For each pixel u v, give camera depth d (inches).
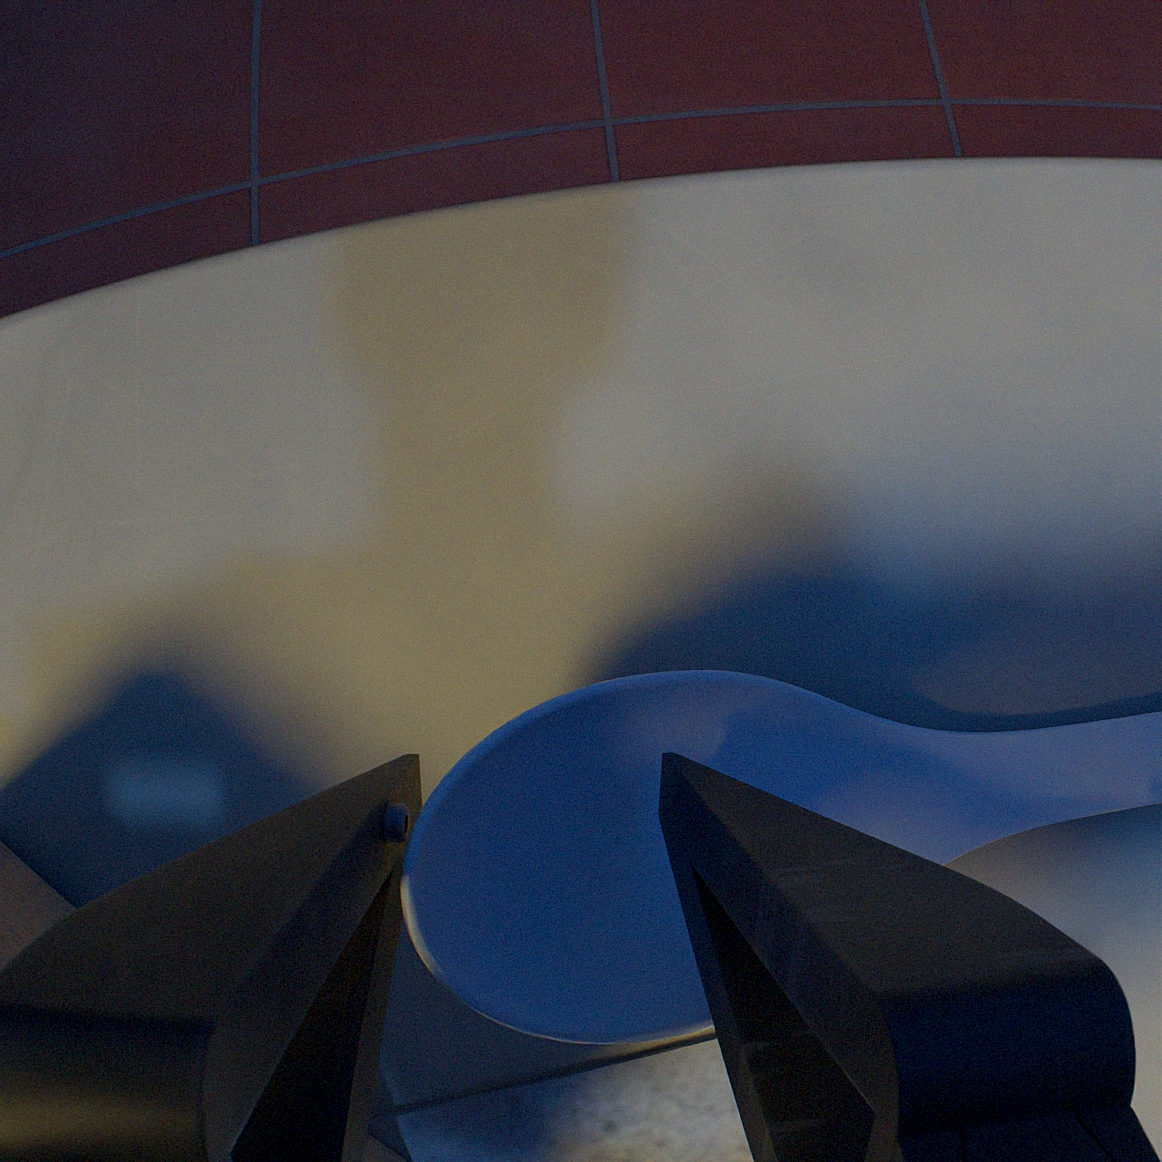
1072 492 7.26
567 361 6.19
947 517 6.98
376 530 5.84
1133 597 7.41
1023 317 7.15
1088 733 7.01
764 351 6.58
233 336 5.49
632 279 6.30
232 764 5.57
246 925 2.87
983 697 7.06
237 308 5.49
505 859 4.96
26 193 26.78
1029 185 7.16
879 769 6.58
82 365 5.15
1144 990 7.44
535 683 6.17
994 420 7.08
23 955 2.36
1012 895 7.13
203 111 28.97
